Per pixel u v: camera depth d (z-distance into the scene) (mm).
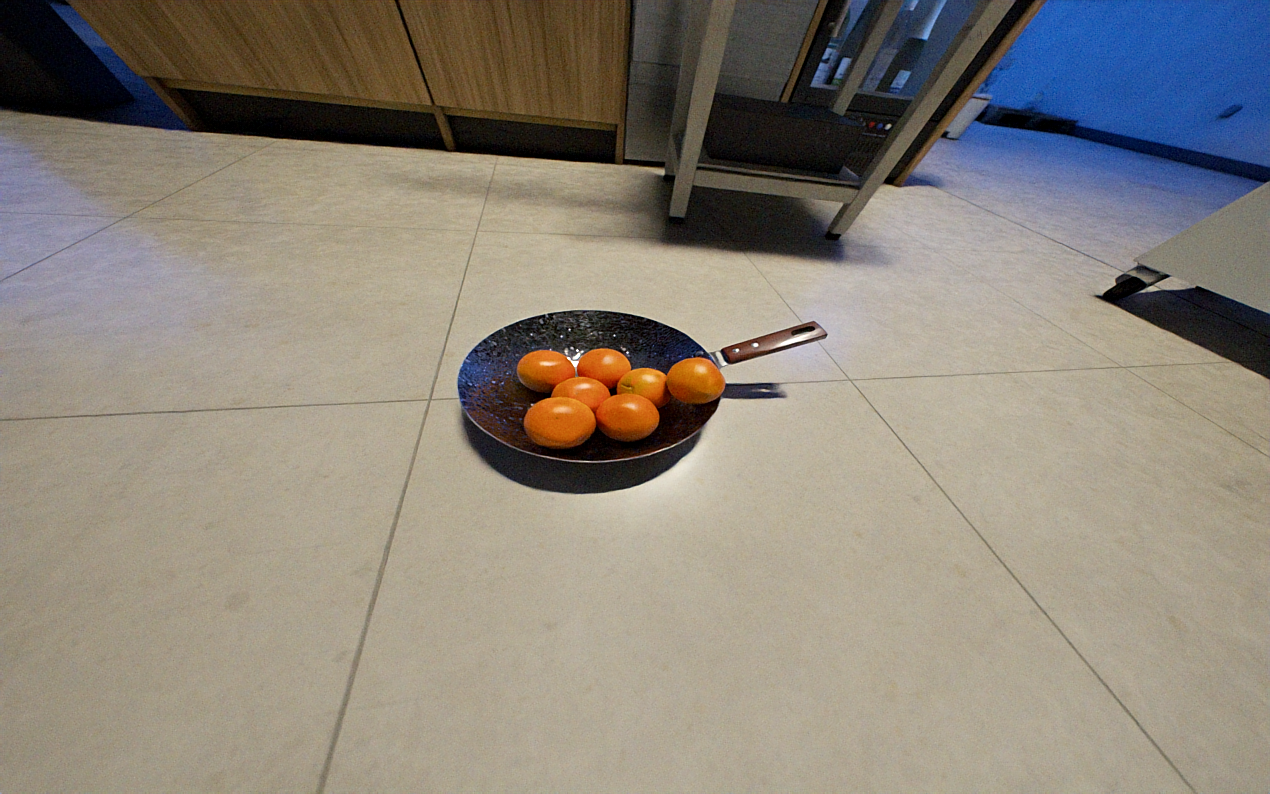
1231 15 2871
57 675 220
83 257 509
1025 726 256
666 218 864
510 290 572
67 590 249
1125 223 1349
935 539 351
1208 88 3006
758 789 220
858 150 1215
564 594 282
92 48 1470
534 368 370
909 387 512
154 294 472
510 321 516
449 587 276
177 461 321
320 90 871
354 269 564
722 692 250
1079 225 1253
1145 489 427
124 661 228
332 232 638
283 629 248
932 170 1650
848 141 734
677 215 821
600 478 356
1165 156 3252
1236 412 560
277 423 359
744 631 278
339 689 230
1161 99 3243
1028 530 369
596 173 1051
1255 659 306
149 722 211
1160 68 3230
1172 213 1576
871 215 1064
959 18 1044
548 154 1118
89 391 360
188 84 851
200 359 405
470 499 327
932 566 331
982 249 963
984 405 503
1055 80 3906
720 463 385
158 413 352
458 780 209
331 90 874
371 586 271
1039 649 292
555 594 281
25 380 361
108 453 319
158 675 225
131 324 430
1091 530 378
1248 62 2823
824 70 1091
